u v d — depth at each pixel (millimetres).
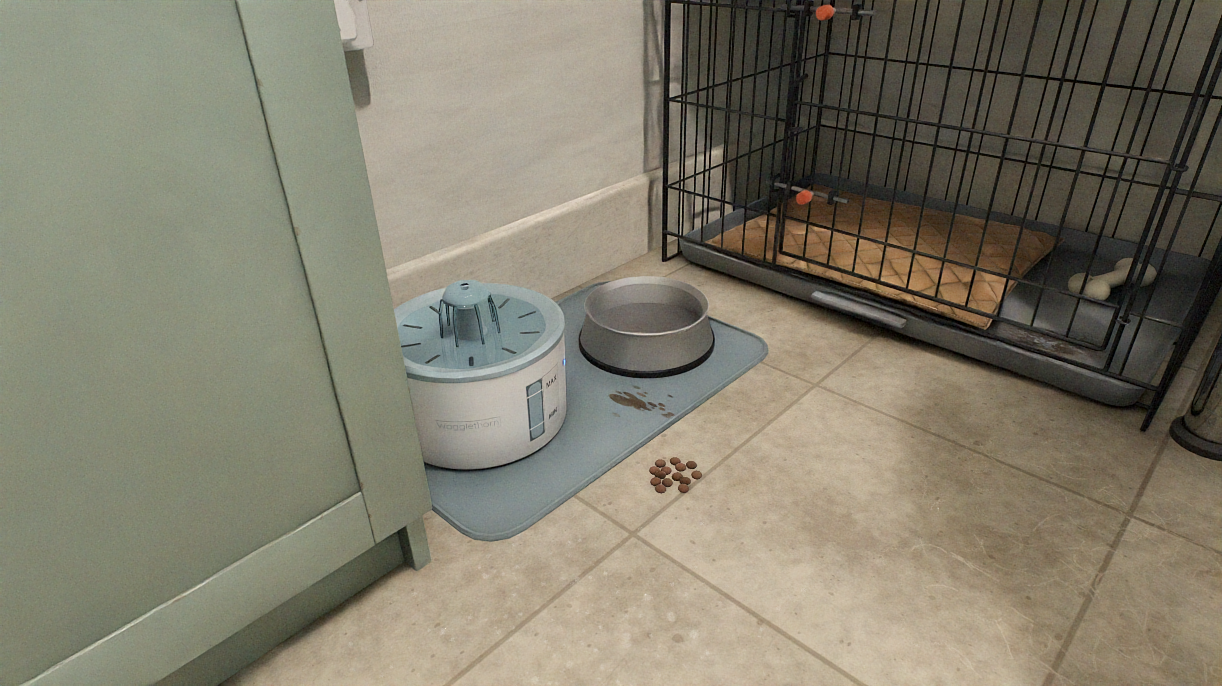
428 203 849
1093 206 1072
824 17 769
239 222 397
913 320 880
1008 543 624
